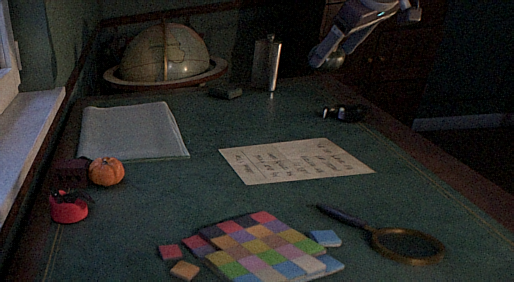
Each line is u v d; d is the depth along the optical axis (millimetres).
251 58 2806
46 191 974
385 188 772
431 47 2033
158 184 918
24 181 911
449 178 769
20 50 1274
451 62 2588
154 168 986
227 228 712
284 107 1182
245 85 1402
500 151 2451
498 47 2501
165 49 1646
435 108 2736
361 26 835
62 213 824
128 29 2869
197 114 1241
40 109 1155
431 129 2790
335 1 2032
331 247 659
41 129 1017
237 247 666
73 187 962
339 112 1055
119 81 1772
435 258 592
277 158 932
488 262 584
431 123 2771
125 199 885
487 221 655
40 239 808
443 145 2609
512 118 2662
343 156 894
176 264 668
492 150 2474
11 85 1192
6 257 824
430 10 1975
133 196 890
